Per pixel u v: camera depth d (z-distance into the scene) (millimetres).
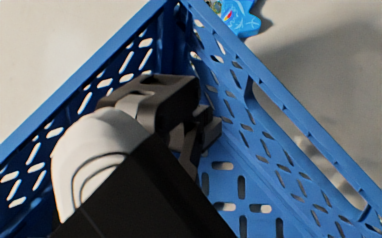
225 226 246
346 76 696
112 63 569
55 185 243
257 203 644
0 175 539
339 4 719
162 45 603
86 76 537
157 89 337
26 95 669
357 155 673
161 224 231
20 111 664
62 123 565
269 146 603
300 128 543
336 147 533
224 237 241
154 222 230
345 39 708
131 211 229
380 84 696
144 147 237
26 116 663
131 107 315
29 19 692
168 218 232
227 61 576
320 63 698
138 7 704
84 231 223
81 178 236
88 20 696
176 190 237
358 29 712
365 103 689
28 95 670
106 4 702
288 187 618
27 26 690
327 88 691
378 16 718
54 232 221
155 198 232
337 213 581
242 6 699
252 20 695
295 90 688
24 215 599
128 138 237
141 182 232
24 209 601
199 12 558
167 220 232
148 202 231
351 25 713
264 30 705
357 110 686
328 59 700
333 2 719
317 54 701
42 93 671
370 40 709
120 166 232
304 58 699
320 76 694
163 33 590
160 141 247
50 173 603
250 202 644
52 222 636
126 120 245
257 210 651
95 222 225
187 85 348
